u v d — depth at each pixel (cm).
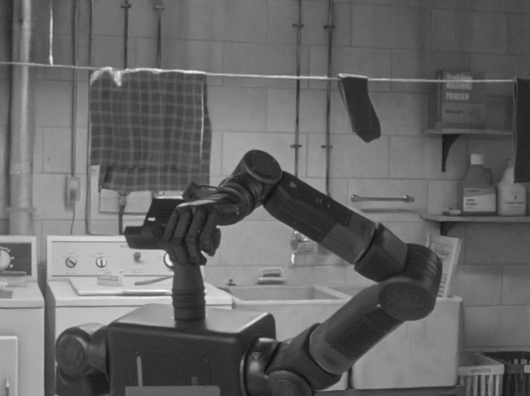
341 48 532.5
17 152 486.3
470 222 552.5
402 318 181.6
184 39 514.0
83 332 217.0
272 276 528.0
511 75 555.1
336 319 192.0
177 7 512.4
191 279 209.0
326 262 534.4
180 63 513.6
